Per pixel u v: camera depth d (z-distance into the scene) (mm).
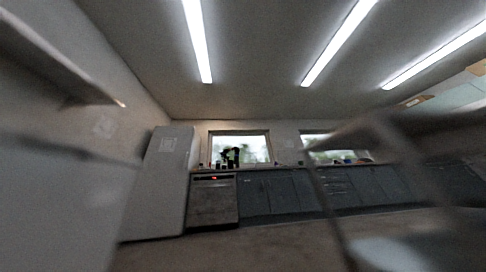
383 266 492
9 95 759
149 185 1620
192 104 2545
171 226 1419
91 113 1218
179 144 1968
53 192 443
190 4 1130
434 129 687
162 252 1091
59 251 454
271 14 1278
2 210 342
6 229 348
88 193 554
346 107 3001
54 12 973
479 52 1831
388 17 1362
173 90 2160
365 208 1859
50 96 937
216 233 1467
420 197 1965
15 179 365
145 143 2008
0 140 343
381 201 1875
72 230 493
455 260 500
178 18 1262
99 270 590
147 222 1418
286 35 1467
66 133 1023
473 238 304
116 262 978
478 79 1844
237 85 2142
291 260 859
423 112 497
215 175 1833
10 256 353
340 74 2055
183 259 959
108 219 641
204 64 1682
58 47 990
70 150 492
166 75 1873
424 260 512
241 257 935
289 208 1709
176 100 2403
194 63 1722
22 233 374
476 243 301
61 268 458
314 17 1322
